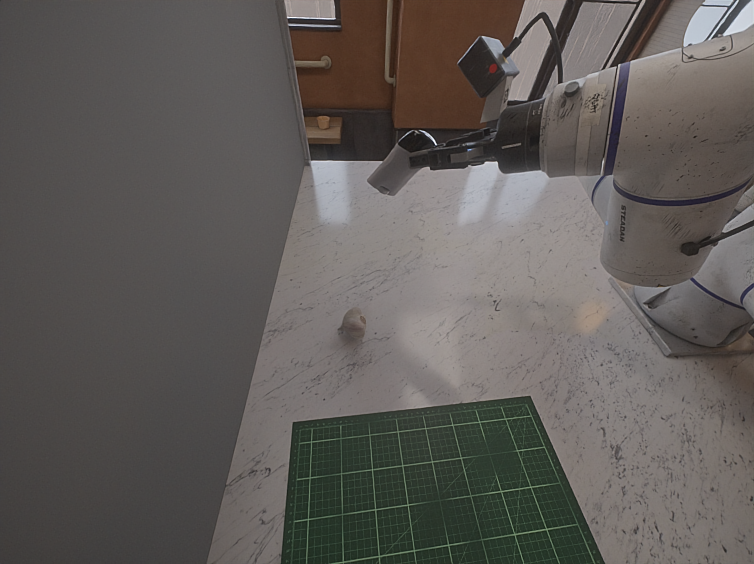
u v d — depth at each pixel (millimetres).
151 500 278
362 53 1841
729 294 518
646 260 318
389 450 459
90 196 222
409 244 791
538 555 384
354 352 572
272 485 426
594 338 612
